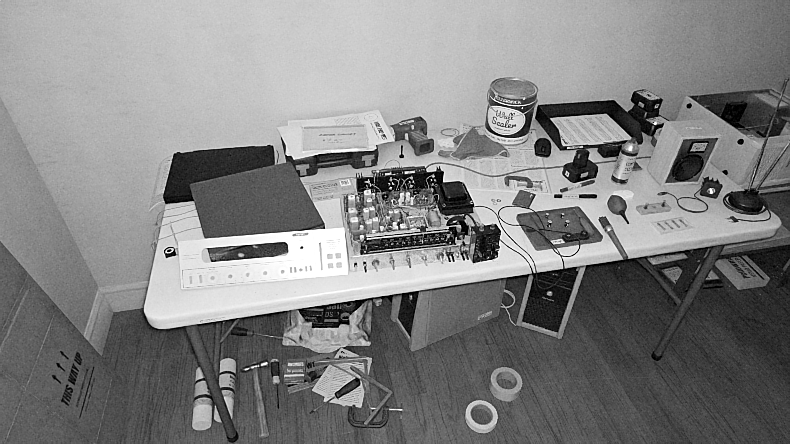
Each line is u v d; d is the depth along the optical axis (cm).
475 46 179.0
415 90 184.7
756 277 233.3
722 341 211.2
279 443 174.8
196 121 174.4
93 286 205.2
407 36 171.5
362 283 131.6
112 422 173.0
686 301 181.7
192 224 148.7
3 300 140.6
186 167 166.2
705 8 188.9
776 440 178.5
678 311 186.1
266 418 181.8
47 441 141.3
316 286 130.5
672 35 193.1
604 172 173.2
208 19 155.0
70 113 163.7
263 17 158.0
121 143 173.6
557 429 180.4
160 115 170.4
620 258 145.4
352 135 169.4
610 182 168.6
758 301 228.7
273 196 146.4
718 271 243.1
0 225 147.8
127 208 189.8
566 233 144.9
